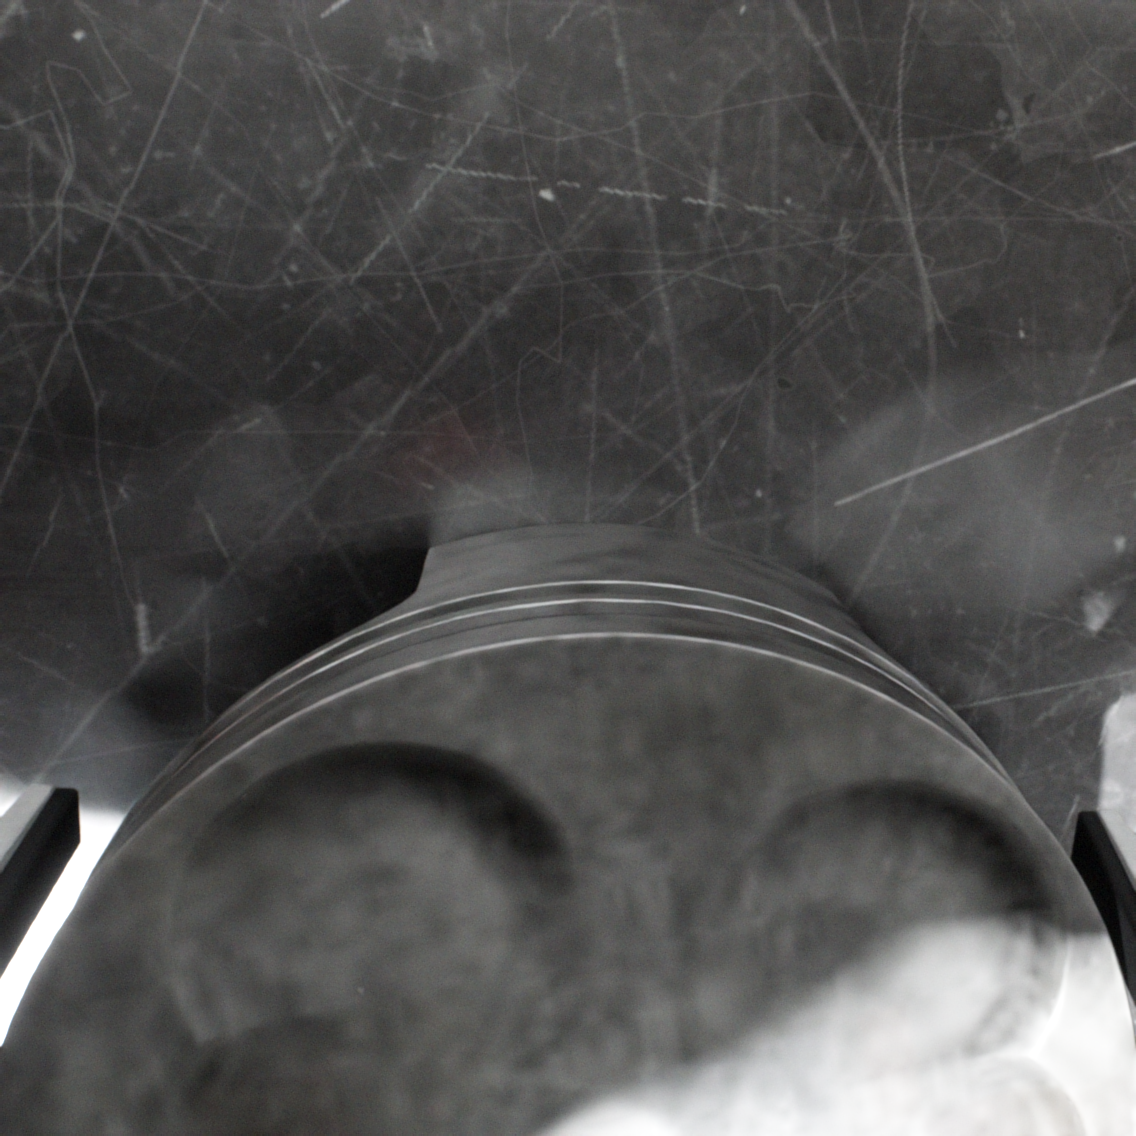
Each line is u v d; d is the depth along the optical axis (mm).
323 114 161
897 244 176
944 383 180
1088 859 165
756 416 176
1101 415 185
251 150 160
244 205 161
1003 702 189
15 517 161
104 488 163
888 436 180
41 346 159
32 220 157
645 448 174
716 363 174
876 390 179
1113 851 162
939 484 182
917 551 183
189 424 163
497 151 165
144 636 166
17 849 141
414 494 169
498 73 164
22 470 161
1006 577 186
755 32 169
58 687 165
